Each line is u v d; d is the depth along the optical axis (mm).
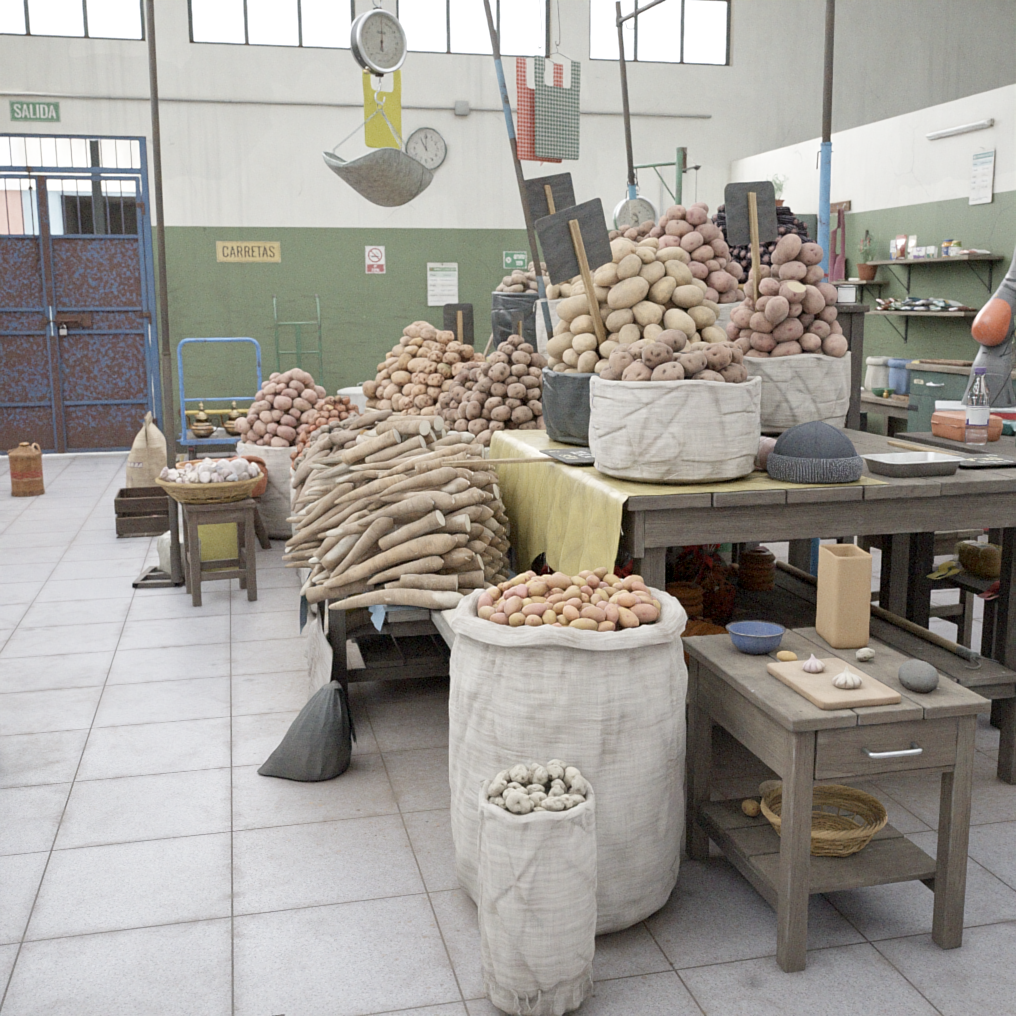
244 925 2351
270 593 5017
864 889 2479
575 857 1962
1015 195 6617
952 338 7258
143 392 9508
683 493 2626
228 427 8919
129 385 9474
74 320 9189
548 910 1960
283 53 9289
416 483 3163
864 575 2448
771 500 2663
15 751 3269
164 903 2439
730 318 3839
